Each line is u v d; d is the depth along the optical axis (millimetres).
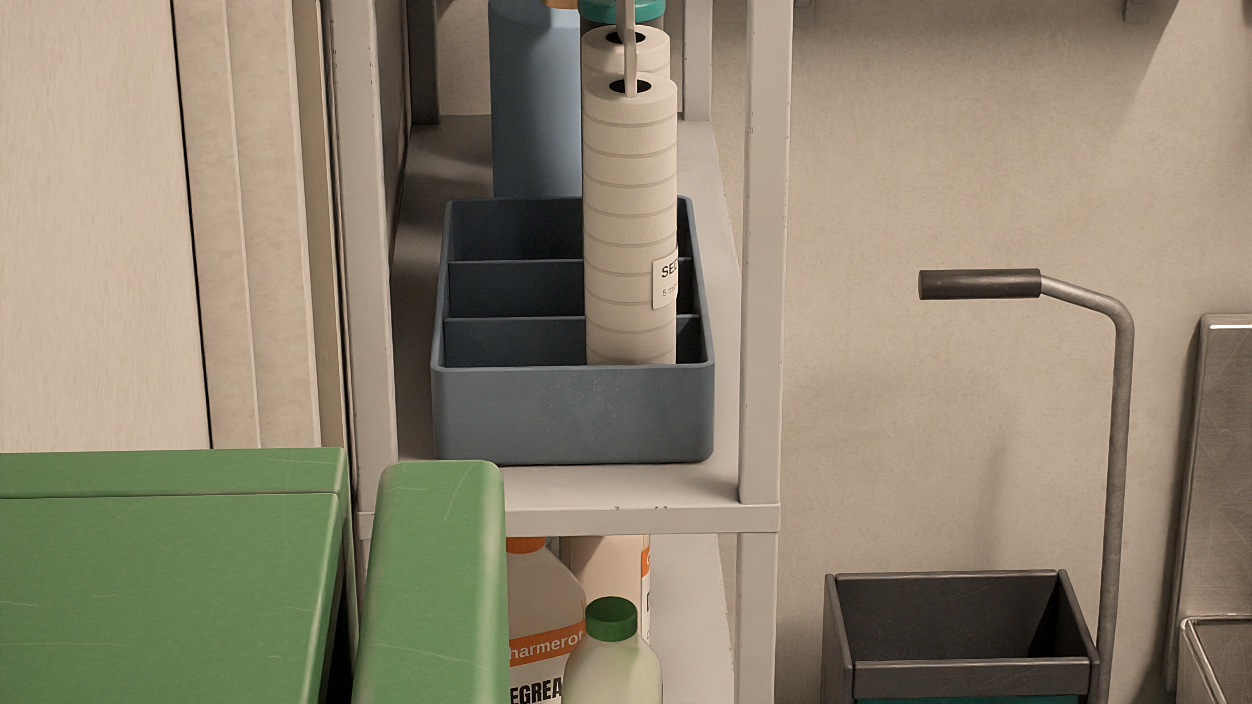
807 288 2406
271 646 265
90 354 1112
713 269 1920
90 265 1116
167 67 1346
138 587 276
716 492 1595
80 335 1090
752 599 1613
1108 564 2307
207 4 1358
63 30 1064
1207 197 2377
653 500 1586
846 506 2518
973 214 2377
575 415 1609
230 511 292
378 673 262
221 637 267
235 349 1453
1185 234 2394
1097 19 2292
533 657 1849
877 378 2453
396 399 1718
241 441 1481
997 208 2375
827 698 2460
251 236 1434
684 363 1704
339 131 1458
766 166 1477
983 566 2556
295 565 280
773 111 1461
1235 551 2521
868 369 2448
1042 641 2502
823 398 2461
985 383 2460
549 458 1623
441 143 2171
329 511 292
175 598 274
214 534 287
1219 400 2441
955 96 2322
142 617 270
